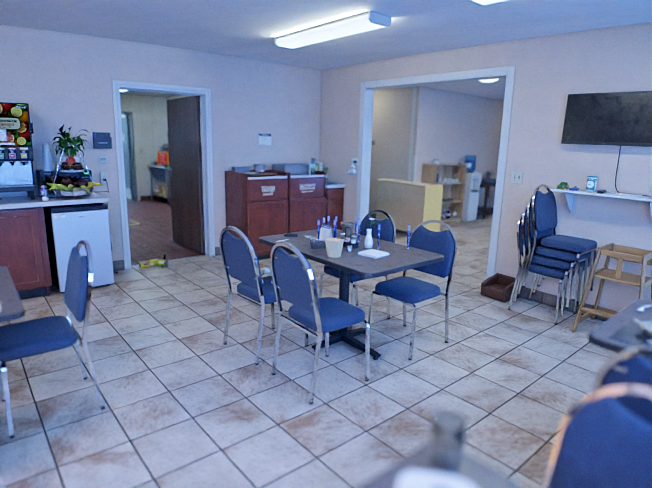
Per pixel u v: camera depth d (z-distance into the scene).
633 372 1.359
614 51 3.591
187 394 2.627
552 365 3.087
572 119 3.832
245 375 2.867
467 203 8.917
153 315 3.797
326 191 6.137
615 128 3.579
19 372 2.783
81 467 1.990
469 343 3.420
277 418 2.426
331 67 6.174
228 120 5.612
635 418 1.051
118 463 2.030
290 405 2.552
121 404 2.497
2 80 4.035
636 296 3.701
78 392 2.595
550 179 4.142
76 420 2.331
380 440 2.266
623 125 3.532
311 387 2.557
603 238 3.850
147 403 2.519
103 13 3.633
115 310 3.877
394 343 3.394
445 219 8.665
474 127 9.143
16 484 1.862
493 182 9.415
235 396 2.624
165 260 5.244
